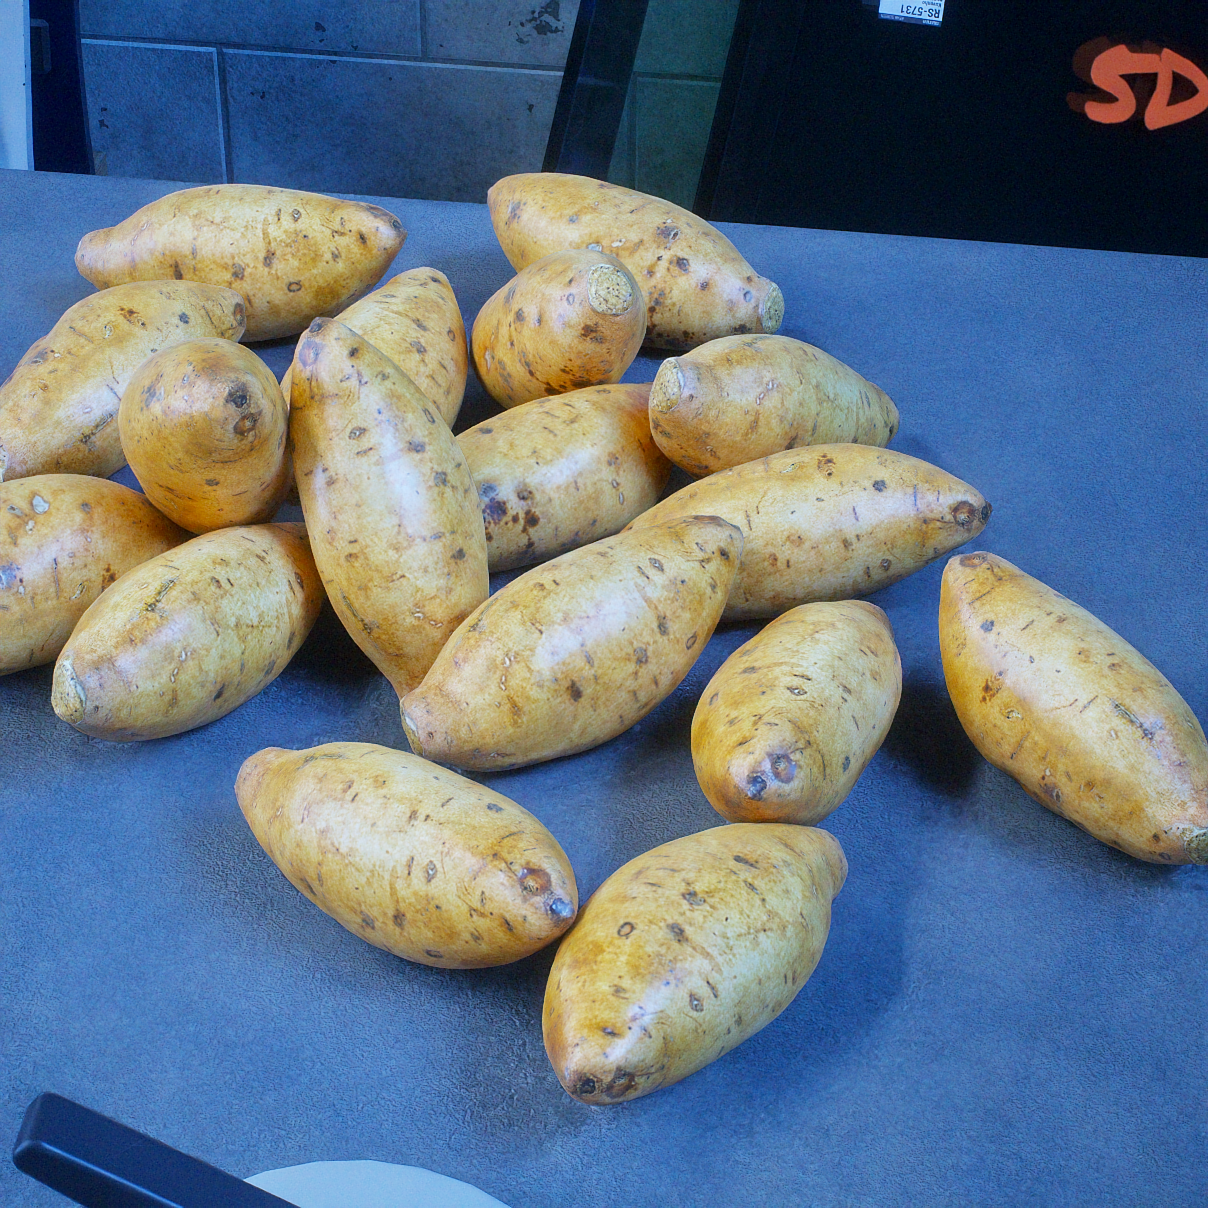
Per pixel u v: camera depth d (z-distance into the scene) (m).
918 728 0.825
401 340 0.907
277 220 0.965
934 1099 0.706
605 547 0.803
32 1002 0.732
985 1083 0.710
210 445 0.791
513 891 0.693
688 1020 0.678
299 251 0.963
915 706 0.833
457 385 0.920
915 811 0.795
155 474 0.813
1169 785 0.748
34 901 0.763
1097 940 0.753
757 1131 0.697
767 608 0.845
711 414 0.853
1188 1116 0.702
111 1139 0.590
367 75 2.722
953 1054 0.719
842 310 1.018
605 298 0.876
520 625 0.782
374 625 0.809
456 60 2.702
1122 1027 0.727
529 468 0.857
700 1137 0.695
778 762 0.736
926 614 0.870
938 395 0.972
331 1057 0.717
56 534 0.823
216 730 0.823
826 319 1.013
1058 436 0.952
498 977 0.741
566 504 0.860
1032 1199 0.680
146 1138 0.595
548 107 2.714
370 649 0.817
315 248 0.963
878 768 0.810
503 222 0.997
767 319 0.975
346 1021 0.727
